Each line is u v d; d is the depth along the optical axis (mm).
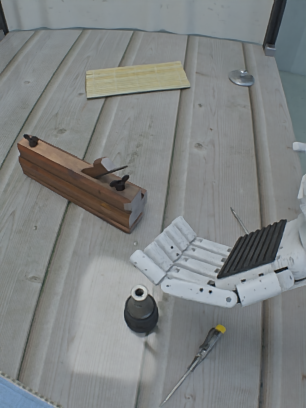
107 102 679
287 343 403
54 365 385
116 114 656
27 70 761
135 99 685
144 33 868
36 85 721
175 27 856
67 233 498
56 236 495
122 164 579
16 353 391
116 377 380
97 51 807
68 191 512
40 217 514
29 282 451
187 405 360
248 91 714
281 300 439
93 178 465
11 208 523
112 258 476
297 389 365
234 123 647
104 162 424
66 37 861
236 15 798
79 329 415
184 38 854
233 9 782
